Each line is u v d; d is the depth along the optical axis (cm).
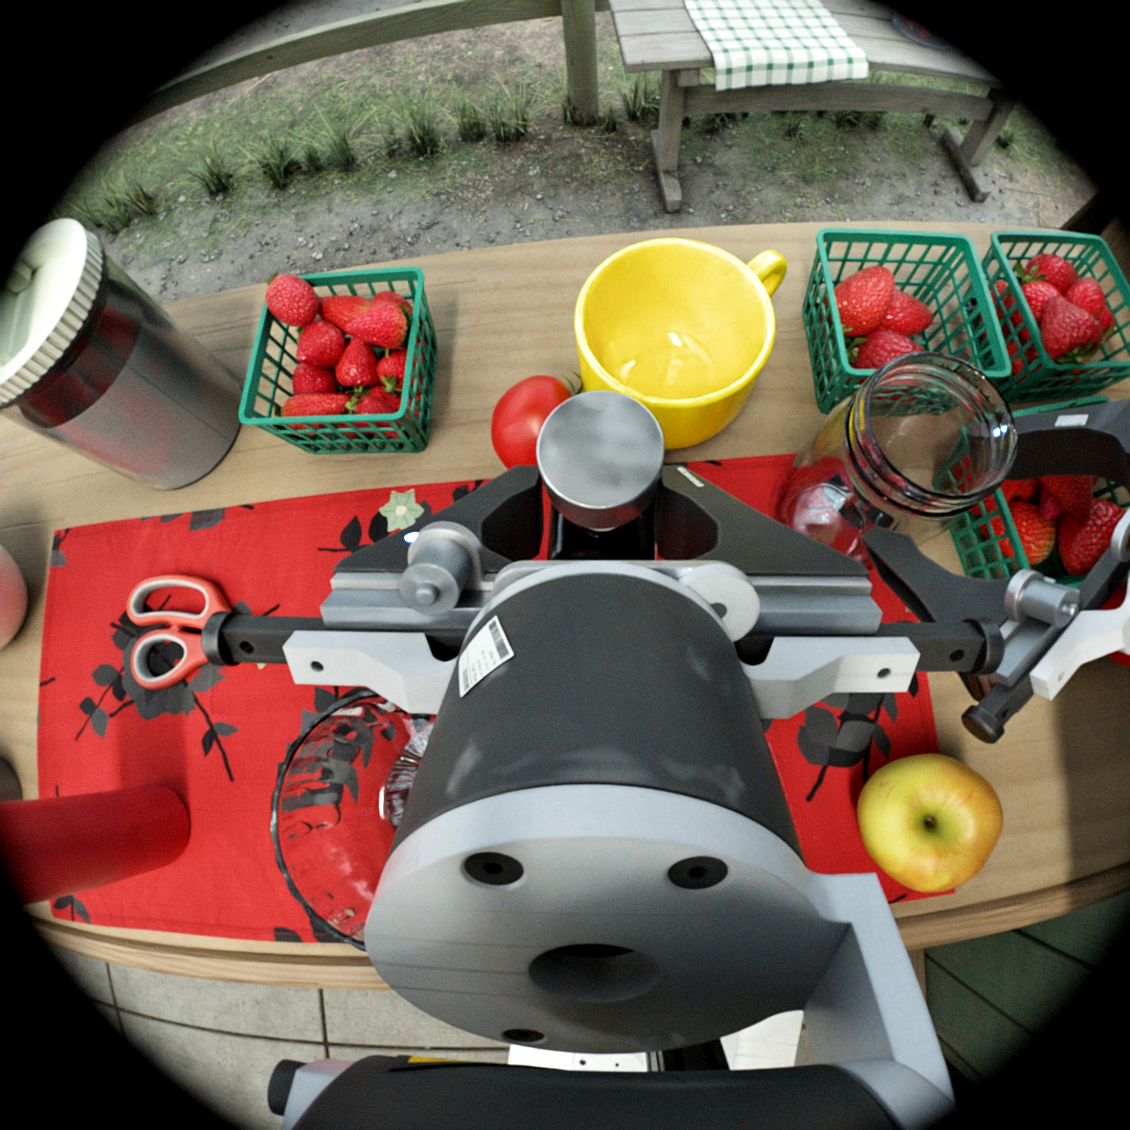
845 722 32.3
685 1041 7.5
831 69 103.3
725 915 5.8
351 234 151.5
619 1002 6.9
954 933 29.5
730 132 153.0
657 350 37.1
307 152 155.6
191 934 31.3
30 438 39.7
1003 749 31.5
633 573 9.6
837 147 150.4
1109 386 34.0
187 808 33.0
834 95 124.3
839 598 12.2
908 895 30.0
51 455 39.2
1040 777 30.9
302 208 155.0
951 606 18.9
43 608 36.5
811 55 101.6
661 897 5.6
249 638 12.3
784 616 11.8
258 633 12.2
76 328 24.0
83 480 38.5
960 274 38.3
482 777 6.1
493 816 5.5
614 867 5.4
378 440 34.9
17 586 34.4
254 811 32.8
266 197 157.0
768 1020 65.2
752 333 31.8
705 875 5.4
